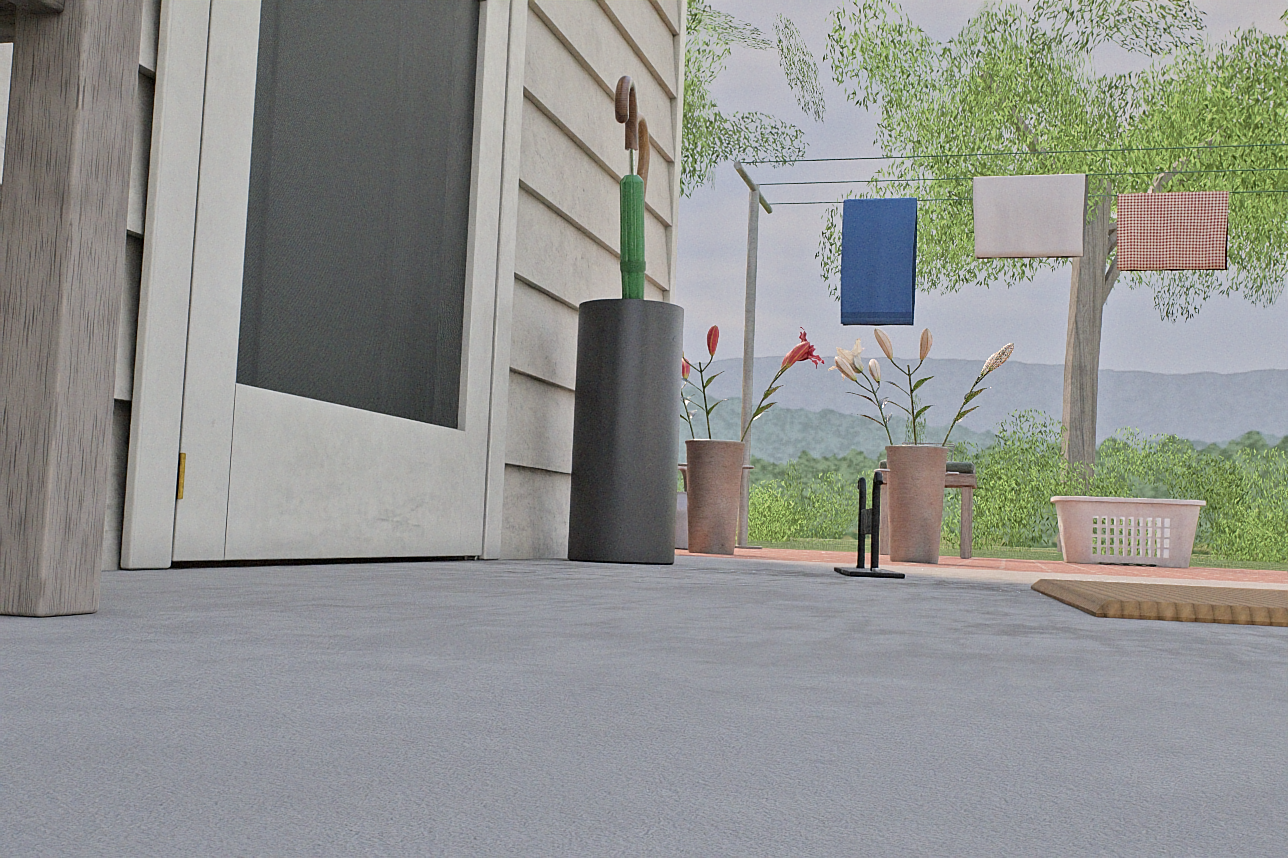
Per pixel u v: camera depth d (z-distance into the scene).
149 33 1.375
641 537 2.407
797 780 0.335
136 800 0.281
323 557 1.713
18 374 0.744
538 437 2.537
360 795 0.295
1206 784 0.354
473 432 2.182
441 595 1.115
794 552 5.209
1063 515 5.460
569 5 2.675
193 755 0.336
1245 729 0.469
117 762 0.322
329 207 1.740
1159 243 5.915
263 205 1.587
